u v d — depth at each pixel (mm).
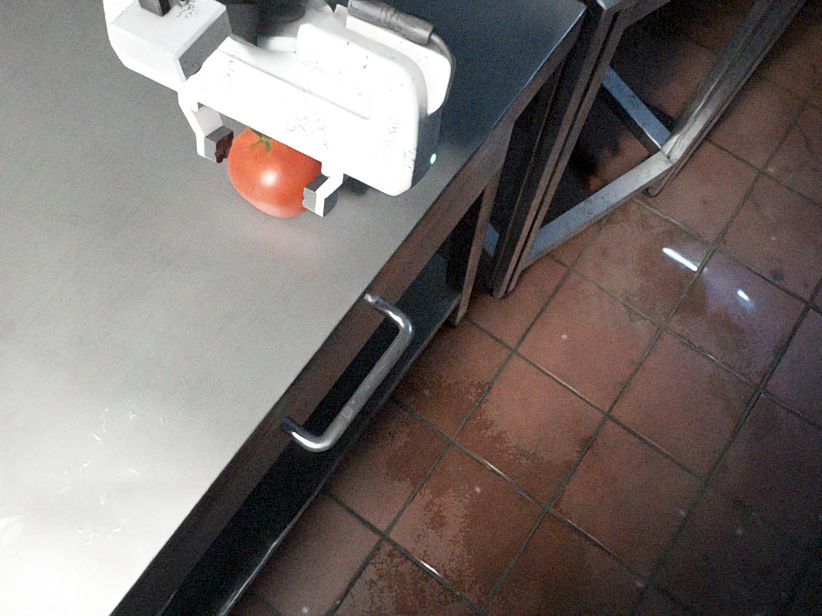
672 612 1127
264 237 459
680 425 1220
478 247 942
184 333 439
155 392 428
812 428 1218
